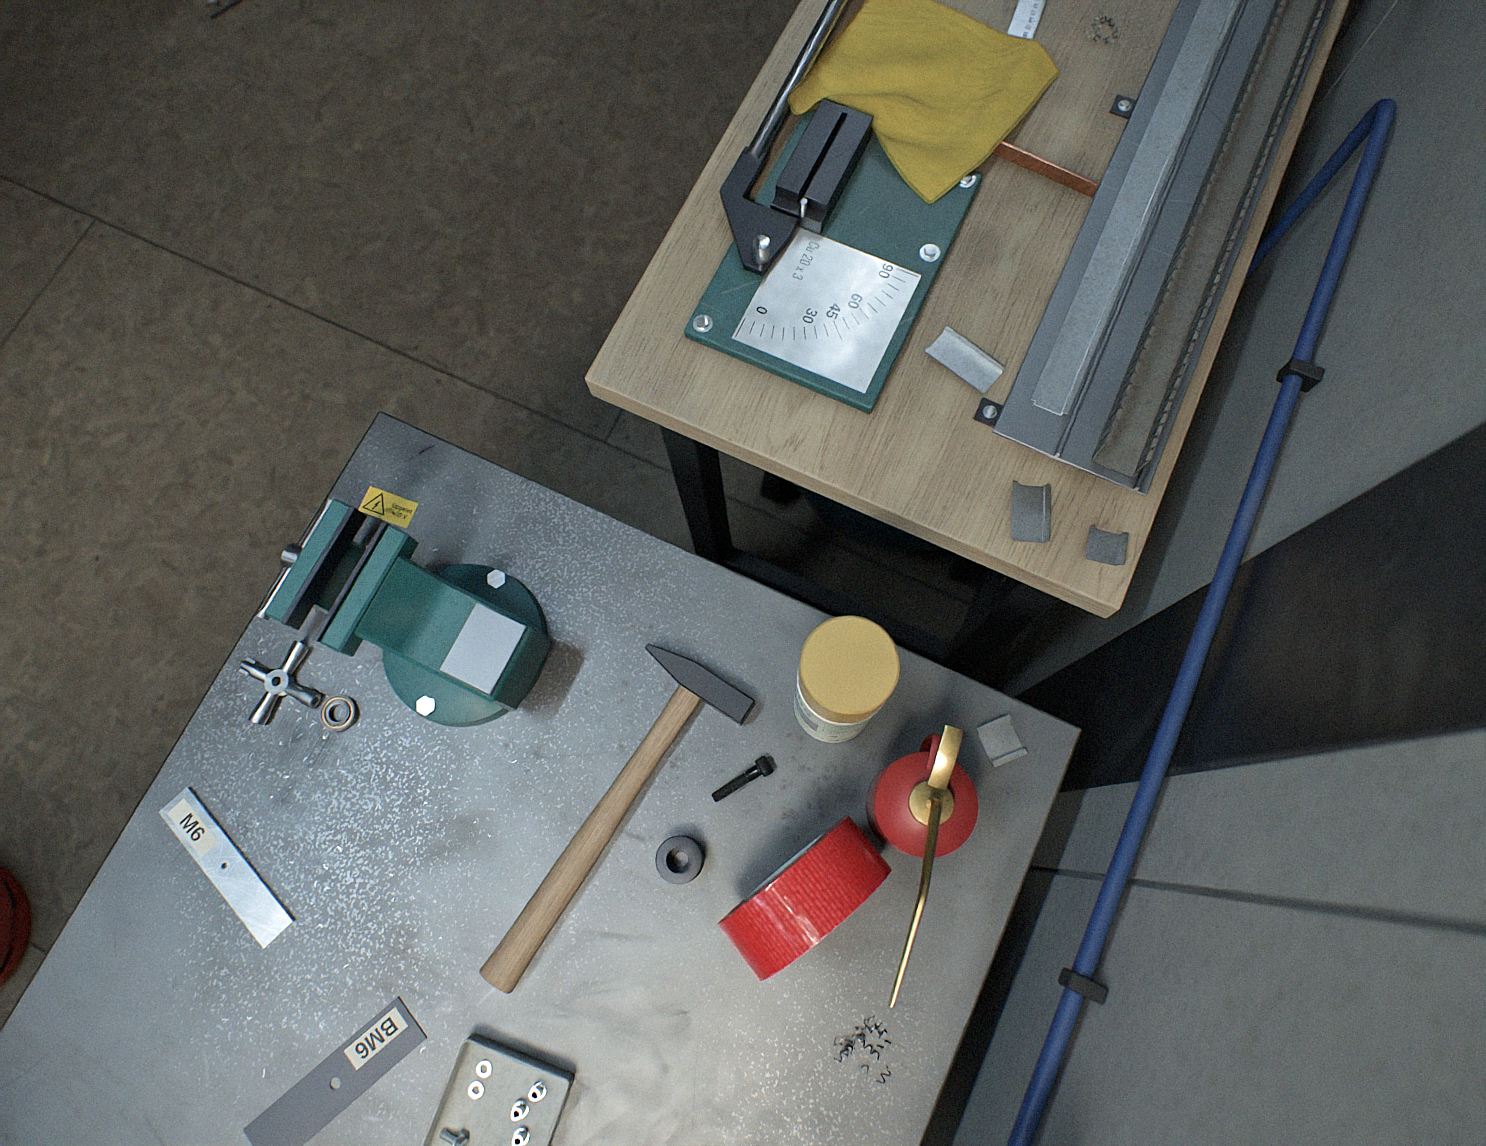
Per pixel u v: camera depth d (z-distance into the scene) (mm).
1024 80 1016
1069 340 895
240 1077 759
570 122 2056
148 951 787
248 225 2006
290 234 1997
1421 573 483
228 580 1794
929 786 707
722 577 863
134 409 1896
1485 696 393
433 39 2127
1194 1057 498
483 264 1966
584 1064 756
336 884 798
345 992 775
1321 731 511
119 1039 769
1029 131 1020
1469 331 554
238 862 800
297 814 814
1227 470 906
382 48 2124
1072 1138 596
